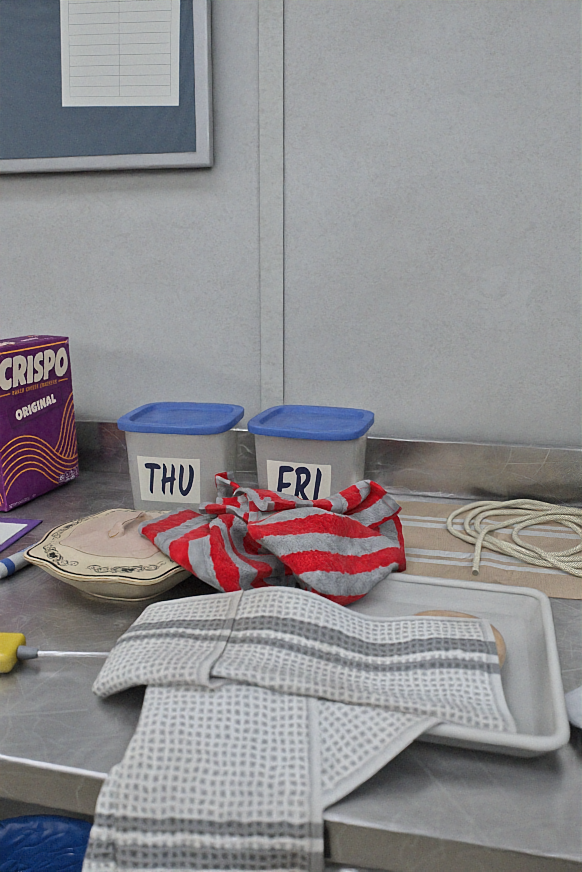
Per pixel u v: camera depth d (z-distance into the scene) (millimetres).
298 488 853
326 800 450
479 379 987
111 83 981
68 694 565
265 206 996
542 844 420
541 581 757
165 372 1089
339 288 1001
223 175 1001
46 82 1002
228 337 1054
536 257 935
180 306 1059
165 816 453
